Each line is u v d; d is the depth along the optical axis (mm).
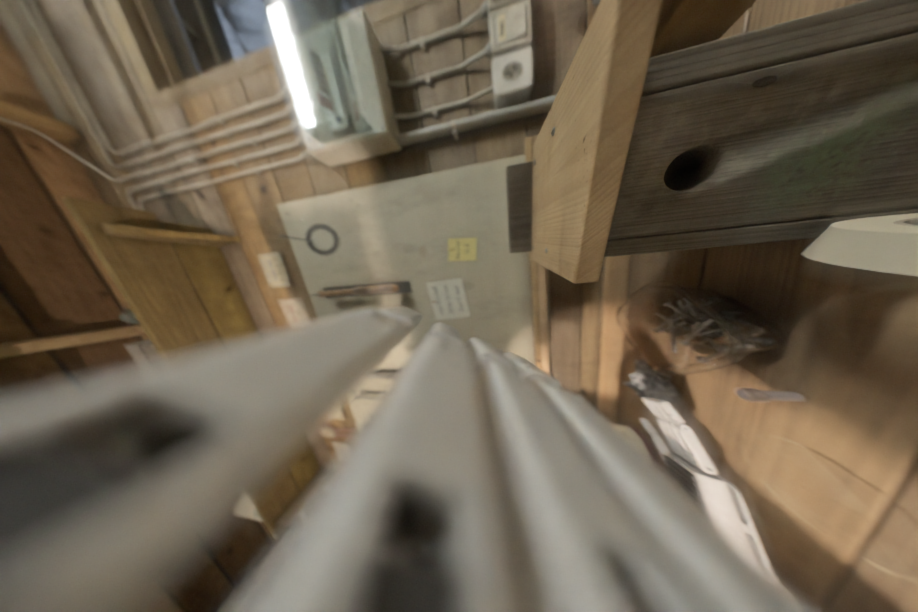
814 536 194
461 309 509
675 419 226
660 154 119
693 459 210
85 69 536
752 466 239
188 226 564
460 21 376
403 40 392
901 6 83
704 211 132
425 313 533
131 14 489
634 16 75
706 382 283
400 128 438
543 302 379
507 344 515
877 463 157
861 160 109
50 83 568
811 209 124
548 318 476
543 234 208
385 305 549
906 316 140
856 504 168
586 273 135
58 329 581
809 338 185
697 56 97
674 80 102
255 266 624
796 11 173
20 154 553
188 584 764
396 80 414
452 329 78
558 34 351
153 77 513
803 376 191
